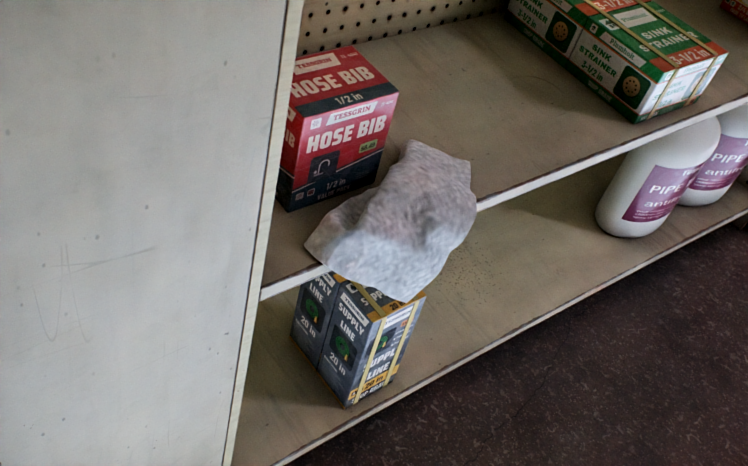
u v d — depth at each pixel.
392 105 0.726
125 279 0.552
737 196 1.609
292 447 0.999
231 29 0.454
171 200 0.524
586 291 1.319
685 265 1.562
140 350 0.624
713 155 1.452
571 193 1.502
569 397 1.266
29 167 0.437
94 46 0.409
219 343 0.692
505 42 1.067
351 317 0.951
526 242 1.374
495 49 1.048
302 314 1.056
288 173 0.713
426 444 1.147
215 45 0.455
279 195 0.742
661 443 1.245
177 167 0.505
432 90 0.946
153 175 0.497
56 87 0.412
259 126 0.526
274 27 0.473
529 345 1.325
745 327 1.473
